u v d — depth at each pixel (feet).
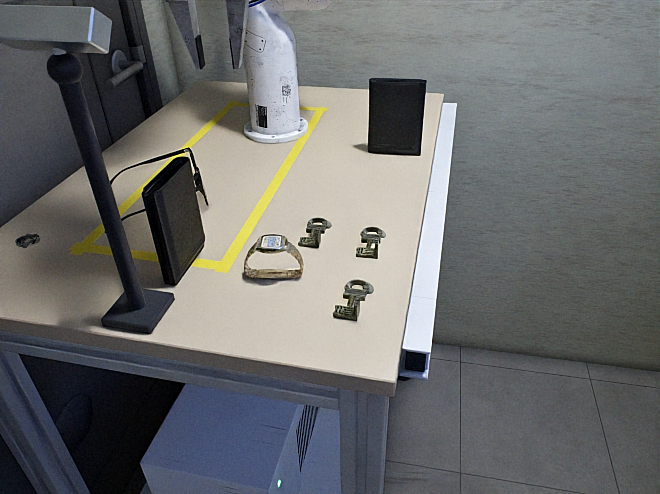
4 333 2.115
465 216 4.928
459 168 4.667
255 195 2.724
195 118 3.620
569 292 5.177
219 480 2.973
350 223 2.484
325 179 2.850
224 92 4.046
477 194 4.775
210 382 1.985
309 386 1.865
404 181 2.811
